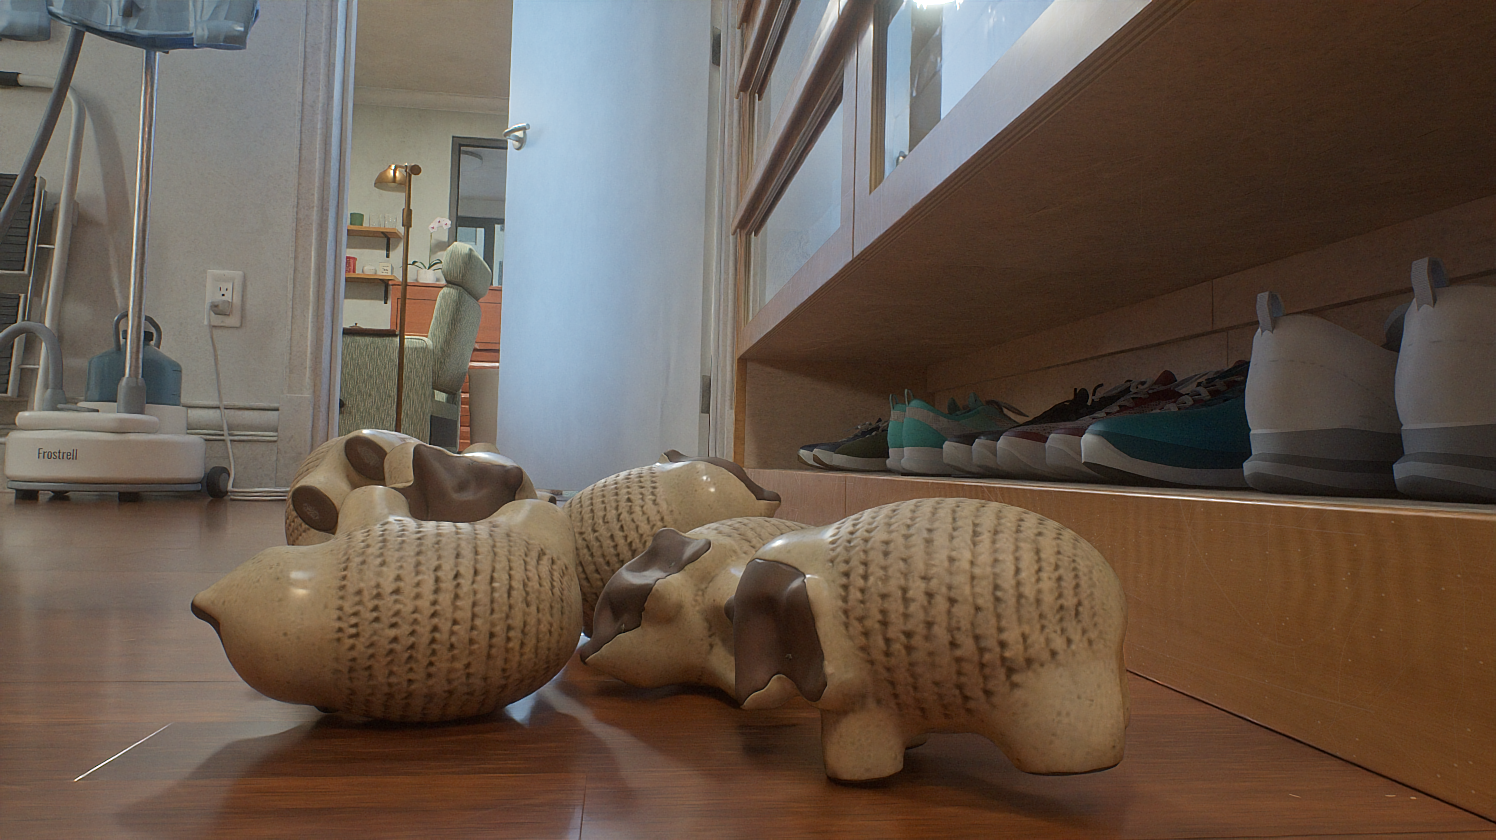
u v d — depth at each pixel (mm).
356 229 5962
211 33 1593
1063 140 643
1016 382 1657
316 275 1948
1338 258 893
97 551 842
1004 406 1273
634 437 2312
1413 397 445
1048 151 666
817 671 273
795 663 282
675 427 2216
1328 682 324
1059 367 1496
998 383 1735
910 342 1699
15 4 1584
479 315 4550
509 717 342
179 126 1934
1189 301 1126
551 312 2566
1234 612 374
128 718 327
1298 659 338
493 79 5934
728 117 2086
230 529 1112
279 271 1949
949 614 258
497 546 337
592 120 2485
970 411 1284
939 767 298
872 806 262
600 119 2463
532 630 328
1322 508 330
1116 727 250
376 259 6156
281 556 316
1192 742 334
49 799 251
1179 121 603
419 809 251
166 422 1746
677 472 447
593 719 342
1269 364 531
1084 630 256
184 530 1082
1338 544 322
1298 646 339
